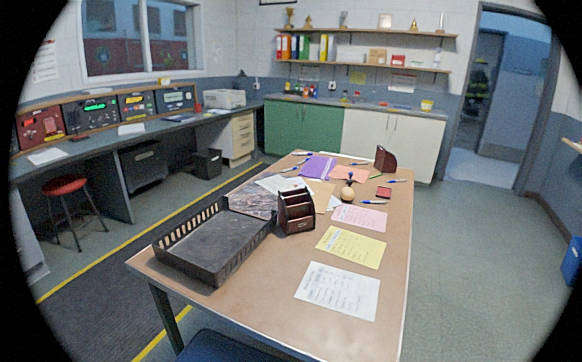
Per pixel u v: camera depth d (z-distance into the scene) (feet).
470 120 26.124
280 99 10.790
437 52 8.723
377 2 9.248
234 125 10.141
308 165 5.013
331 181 4.391
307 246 2.798
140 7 7.720
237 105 10.097
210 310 2.010
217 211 3.275
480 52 42.458
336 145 10.648
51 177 6.040
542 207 8.776
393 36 9.502
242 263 2.515
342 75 10.849
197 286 2.214
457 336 4.240
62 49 5.634
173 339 2.954
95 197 7.320
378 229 3.141
